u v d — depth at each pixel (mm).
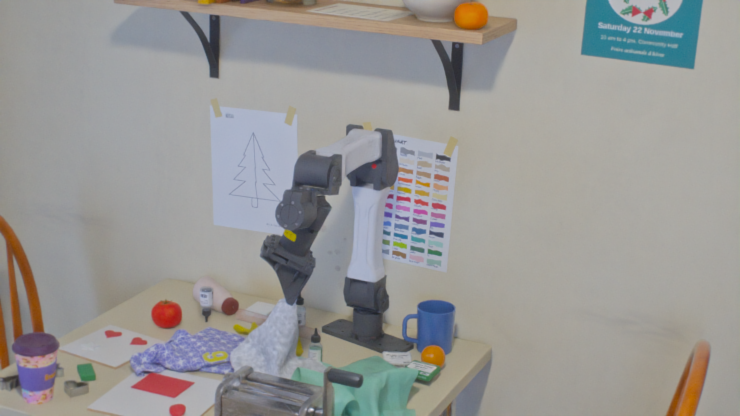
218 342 2633
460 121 2596
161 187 2946
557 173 2538
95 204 3038
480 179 2610
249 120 2801
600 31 2429
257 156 2816
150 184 2957
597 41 2436
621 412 2612
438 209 2666
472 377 2581
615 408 2615
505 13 2499
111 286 3082
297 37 2701
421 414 2362
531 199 2575
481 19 2332
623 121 2456
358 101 2680
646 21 2388
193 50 2816
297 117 2750
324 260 2814
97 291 3104
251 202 2853
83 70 2953
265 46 2739
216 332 2685
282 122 2768
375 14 2470
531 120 2532
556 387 2658
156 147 2923
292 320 2387
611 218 2515
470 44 2545
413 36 2371
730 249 2433
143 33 2859
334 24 2432
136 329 2690
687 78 2384
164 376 2455
